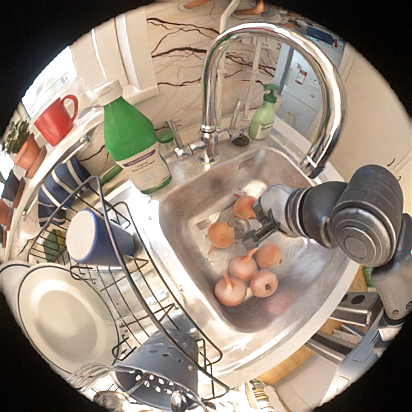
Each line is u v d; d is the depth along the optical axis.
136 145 0.156
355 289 0.882
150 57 0.114
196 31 0.082
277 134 0.345
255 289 0.288
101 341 0.100
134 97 0.173
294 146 0.329
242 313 0.267
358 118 0.434
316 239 0.096
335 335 0.648
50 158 0.126
